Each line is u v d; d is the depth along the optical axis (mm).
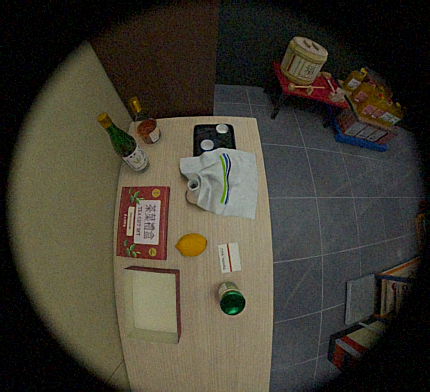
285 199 1504
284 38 1128
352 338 1030
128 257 516
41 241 225
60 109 253
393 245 1459
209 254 537
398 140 1934
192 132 638
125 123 602
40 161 223
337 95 1297
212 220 563
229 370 434
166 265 520
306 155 1637
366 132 1477
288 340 1190
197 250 477
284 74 1302
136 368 411
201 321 481
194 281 513
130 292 468
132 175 584
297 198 1514
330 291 1315
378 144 1668
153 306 480
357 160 1696
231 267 529
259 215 575
